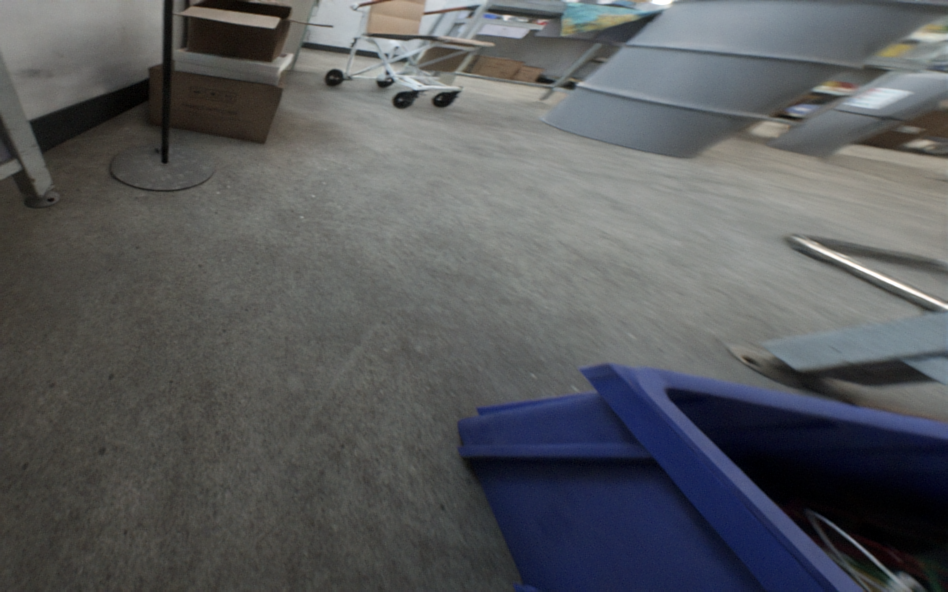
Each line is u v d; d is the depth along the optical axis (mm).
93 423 269
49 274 403
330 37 4257
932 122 2195
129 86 981
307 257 491
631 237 671
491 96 2330
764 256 666
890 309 551
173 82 819
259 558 213
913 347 317
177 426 274
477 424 277
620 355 396
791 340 384
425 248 549
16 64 562
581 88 1538
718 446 232
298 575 208
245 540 219
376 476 259
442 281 479
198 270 439
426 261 517
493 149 1128
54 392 286
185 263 448
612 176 1017
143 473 244
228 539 219
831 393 379
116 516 222
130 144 793
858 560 190
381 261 503
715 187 1042
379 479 258
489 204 731
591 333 422
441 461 274
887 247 780
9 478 233
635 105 1332
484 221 658
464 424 290
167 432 269
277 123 1099
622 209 795
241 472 251
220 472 250
